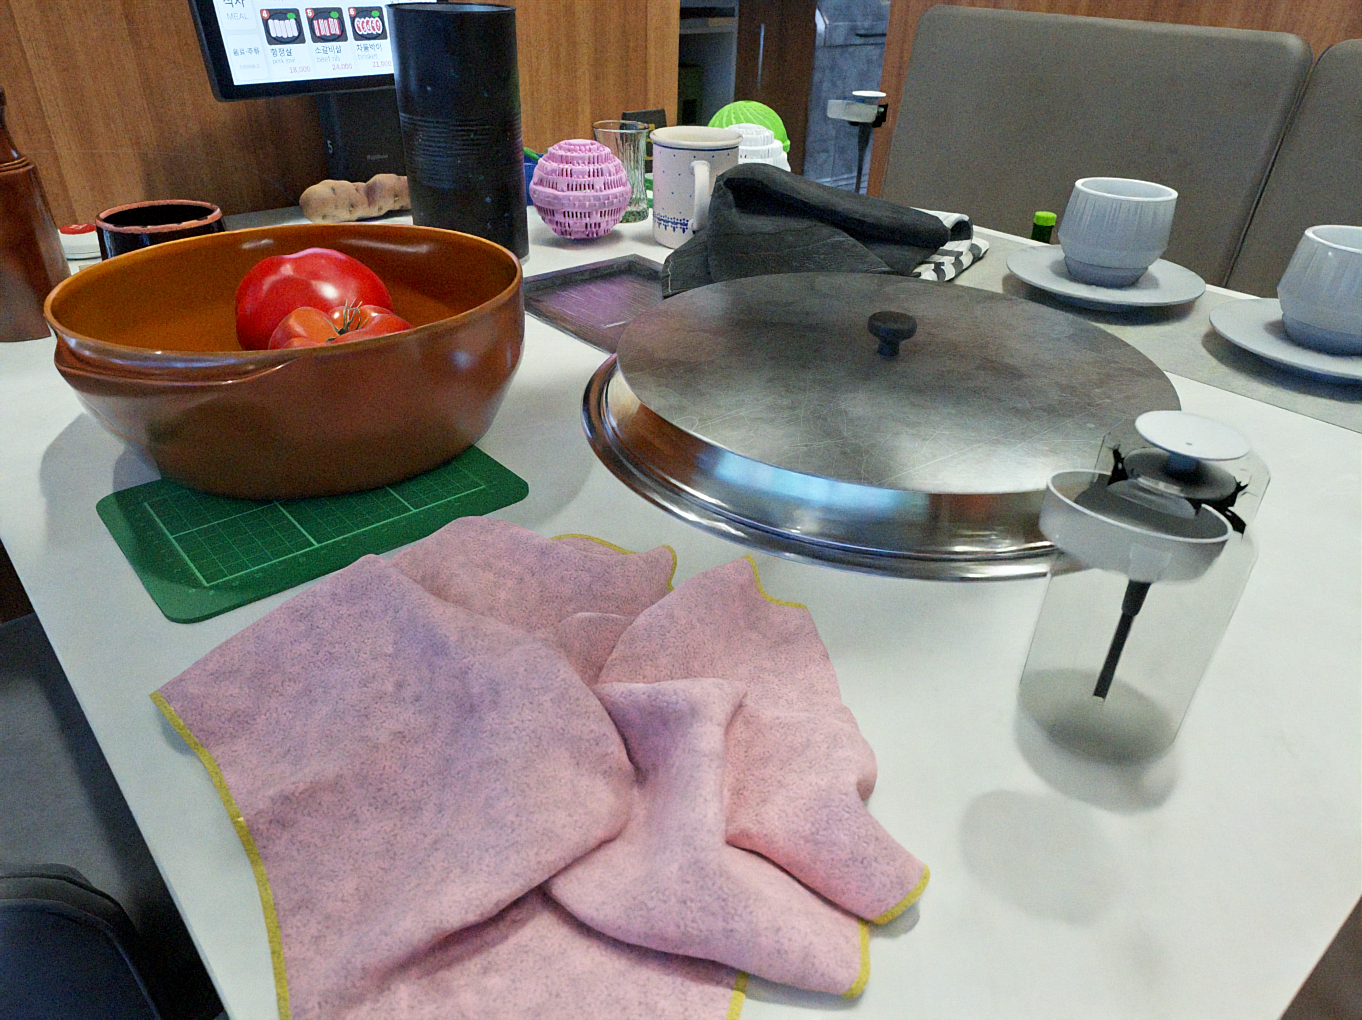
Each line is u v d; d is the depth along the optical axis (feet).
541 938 0.887
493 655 1.055
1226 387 2.091
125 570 1.381
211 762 1.060
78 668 1.198
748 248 2.452
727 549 1.479
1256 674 1.260
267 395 1.331
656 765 1.005
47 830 2.029
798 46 9.177
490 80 2.389
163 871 0.947
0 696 2.375
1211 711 1.195
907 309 2.114
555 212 2.803
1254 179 3.917
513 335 1.647
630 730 1.018
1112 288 2.503
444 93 2.365
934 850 0.998
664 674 1.134
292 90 2.759
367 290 1.863
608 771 0.988
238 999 0.836
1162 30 4.046
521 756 0.954
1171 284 2.536
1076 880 0.971
